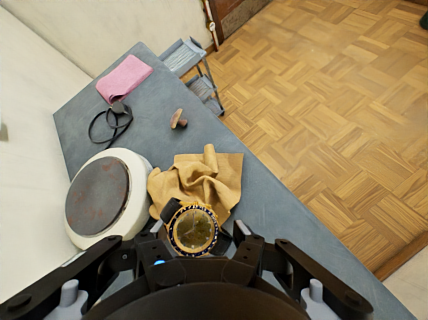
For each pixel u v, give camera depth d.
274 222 0.272
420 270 0.708
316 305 0.067
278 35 1.562
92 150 0.454
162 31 1.338
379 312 0.207
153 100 0.450
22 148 0.392
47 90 0.650
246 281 0.058
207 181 0.256
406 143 1.000
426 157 0.951
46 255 0.290
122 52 1.278
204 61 0.927
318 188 1.054
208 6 1.409
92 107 0.519
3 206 0.288
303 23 1.524
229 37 1.742
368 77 1.194
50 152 0.453
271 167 1.180
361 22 1.357
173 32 1.392
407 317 0.200
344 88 1.217
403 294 0.673
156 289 0.055
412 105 1.057
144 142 0.410
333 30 1.407
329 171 1.068
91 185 0.317
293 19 1.574
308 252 0.247
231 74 1.568
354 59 1.269
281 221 0.270
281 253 0.101
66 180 0.433
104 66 1.274
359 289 0.219
